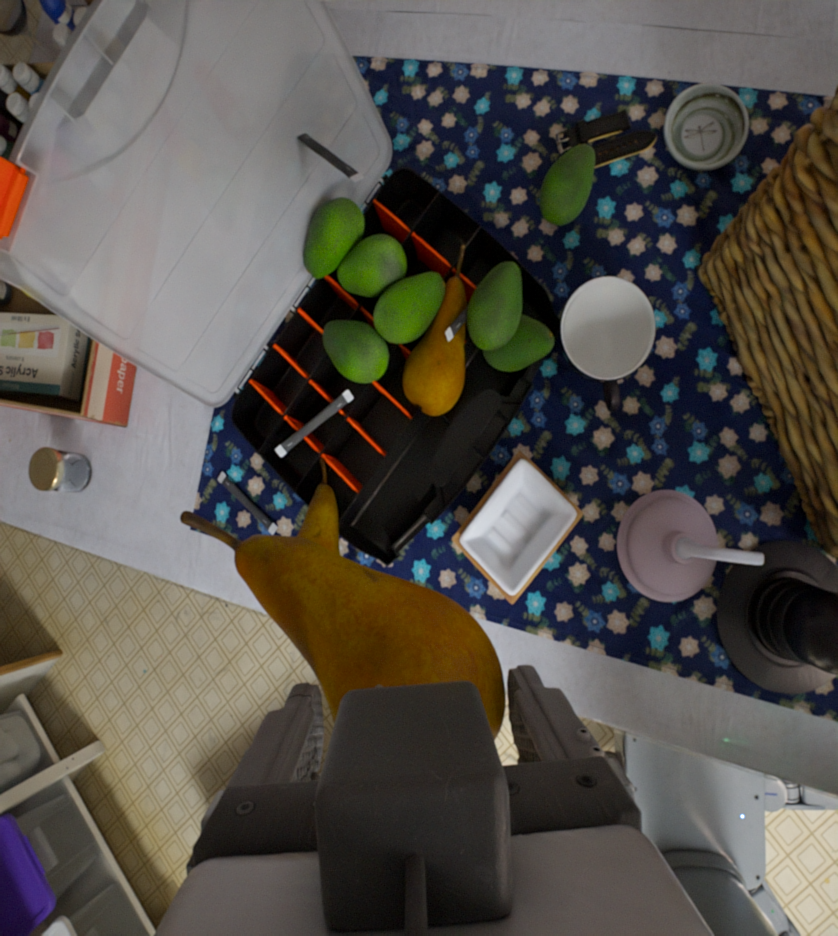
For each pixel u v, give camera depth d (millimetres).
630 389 561
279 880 83
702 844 931
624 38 587
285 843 92
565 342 551
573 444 570
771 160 545
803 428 470
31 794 1244
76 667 1535
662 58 578
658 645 539
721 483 536
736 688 521
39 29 774
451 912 71
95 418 631
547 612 564
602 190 581
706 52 568
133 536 678
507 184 604
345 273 527
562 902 74
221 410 661
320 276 548
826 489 465
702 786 938
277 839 93
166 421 679
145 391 689
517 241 597
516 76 610
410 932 58
